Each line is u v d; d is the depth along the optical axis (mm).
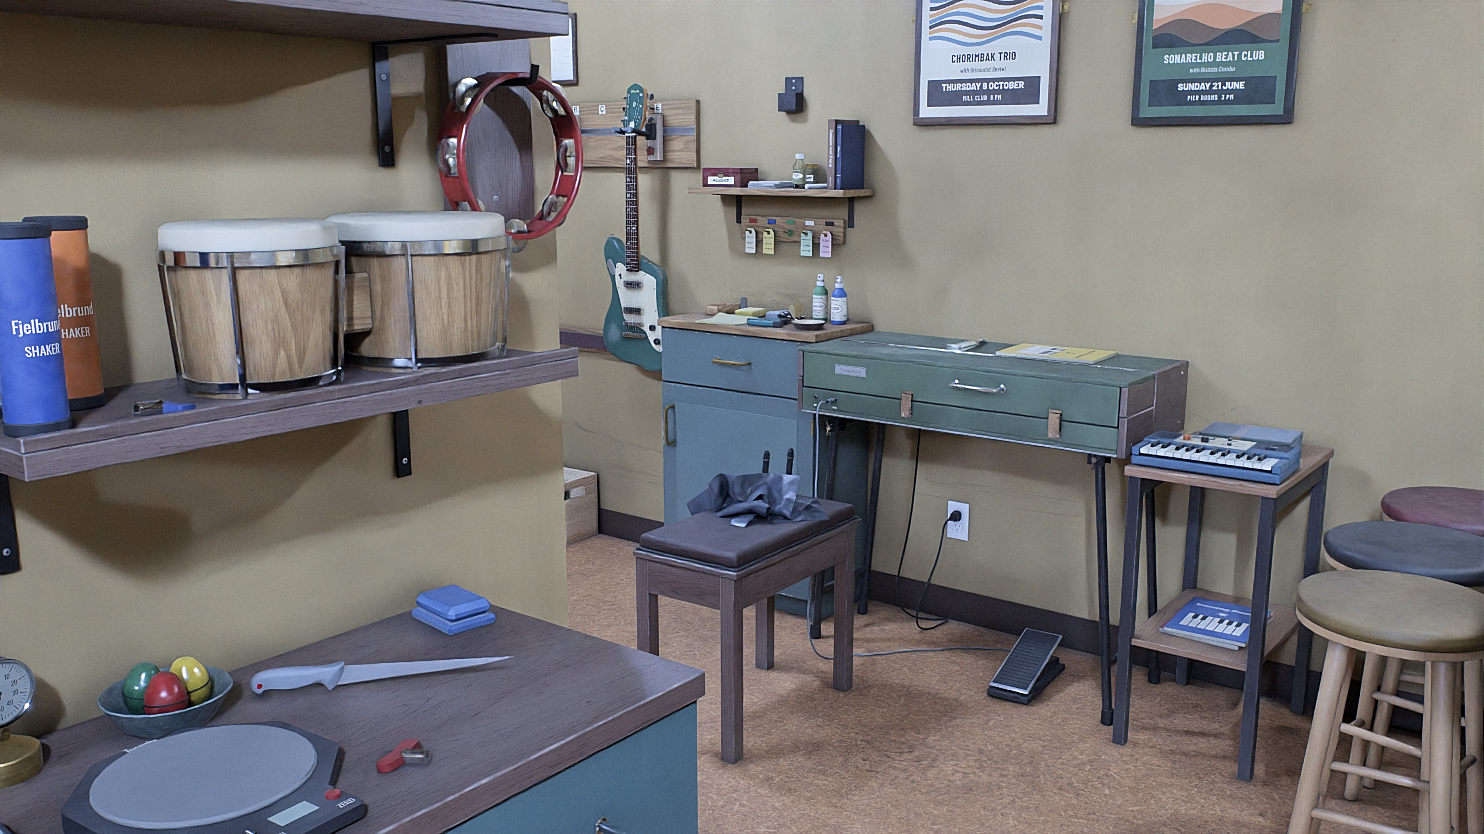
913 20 3702
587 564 4481
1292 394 3231
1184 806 2820
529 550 1738
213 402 1173
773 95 4044
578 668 1401
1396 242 3030
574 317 4749
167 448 1060
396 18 1189
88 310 1130
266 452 1399
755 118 4101
